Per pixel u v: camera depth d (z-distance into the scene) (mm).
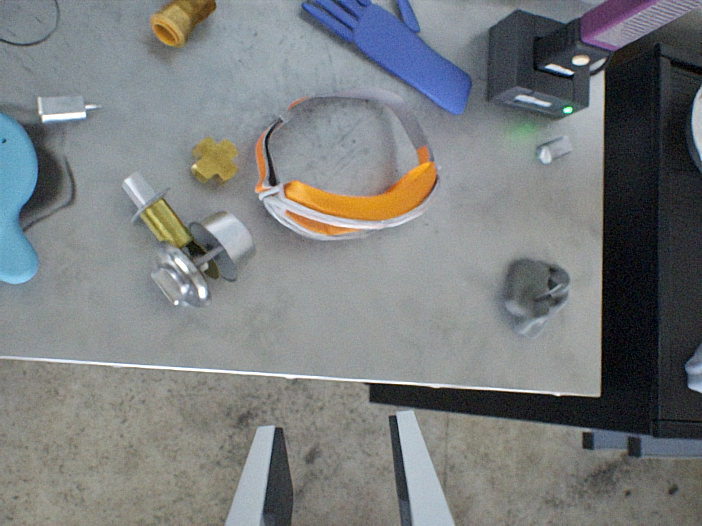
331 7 691
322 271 669
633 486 1900
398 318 696
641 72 898
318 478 1549
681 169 873
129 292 597
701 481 2000
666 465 1954
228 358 625
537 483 1778
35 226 573
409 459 157
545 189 787
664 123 858
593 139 823
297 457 1535
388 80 721
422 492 146
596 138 825
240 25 663
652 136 864
